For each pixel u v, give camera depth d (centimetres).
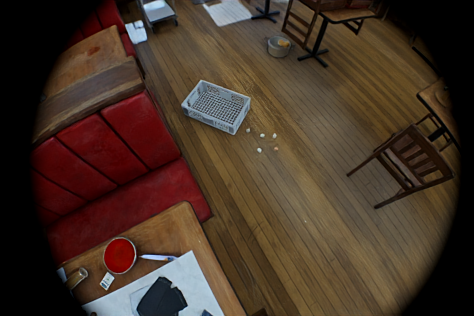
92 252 77.0
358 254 149.9
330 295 136.8
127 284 72.9
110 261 72.7
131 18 285.5
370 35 289.0
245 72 231.6
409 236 156.3
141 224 83.7
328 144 193.0
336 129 201.3
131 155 104.1
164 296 69.7
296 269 144.6
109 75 78.6
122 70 79.9
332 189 173.1
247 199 166.4
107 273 73.9
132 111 83.6
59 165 80.9
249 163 180.8
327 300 135.3
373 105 219.3
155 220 84.7
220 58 241.3
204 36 261.5
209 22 278.3
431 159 102.4
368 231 158.0
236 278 140.6
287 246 151.6
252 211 162.3
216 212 160.8
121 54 132.1
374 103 220.8
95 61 129.2
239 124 196.3
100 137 84.0
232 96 214.5
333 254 149.8
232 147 187.3
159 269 76.3
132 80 77.3
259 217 160.4
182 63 235.5
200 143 187.8
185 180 124.5
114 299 69.7
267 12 283.9
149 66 232.3
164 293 70.2
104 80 77.3
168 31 266.3
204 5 302.8
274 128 198.5
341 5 170.8
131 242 73.7
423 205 168.9
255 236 154.0
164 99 209.6
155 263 77.3
